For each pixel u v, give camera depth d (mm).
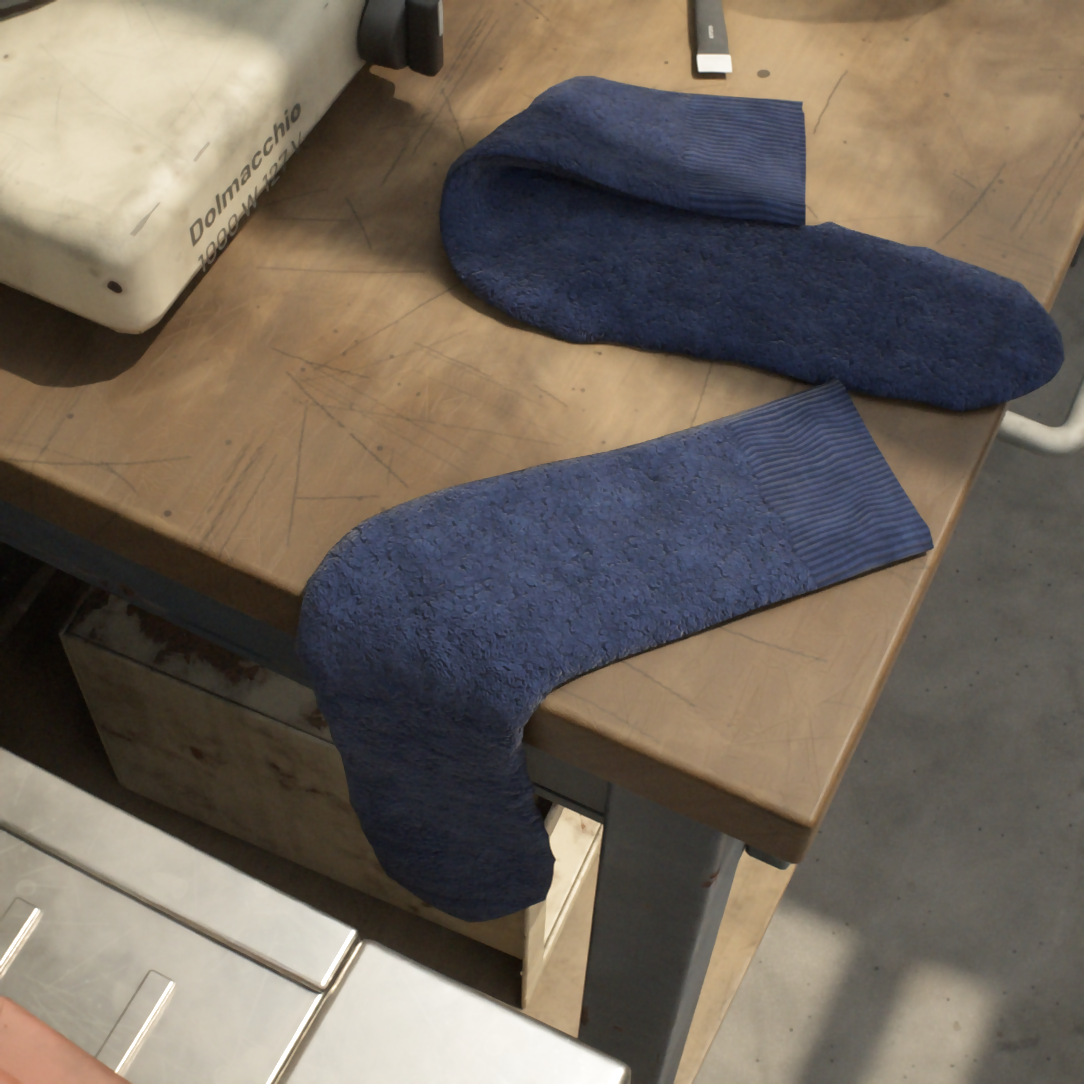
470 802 570
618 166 606
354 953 483
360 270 605
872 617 538
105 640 1061
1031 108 651
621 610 528
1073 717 1507
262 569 544
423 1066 466
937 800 1467
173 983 478
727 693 524
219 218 575
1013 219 622
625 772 529
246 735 1064
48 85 564
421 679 525
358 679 535
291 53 579
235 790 1146
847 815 1459
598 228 605
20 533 742
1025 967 1391
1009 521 1609
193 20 580
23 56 572
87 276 546
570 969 1193
